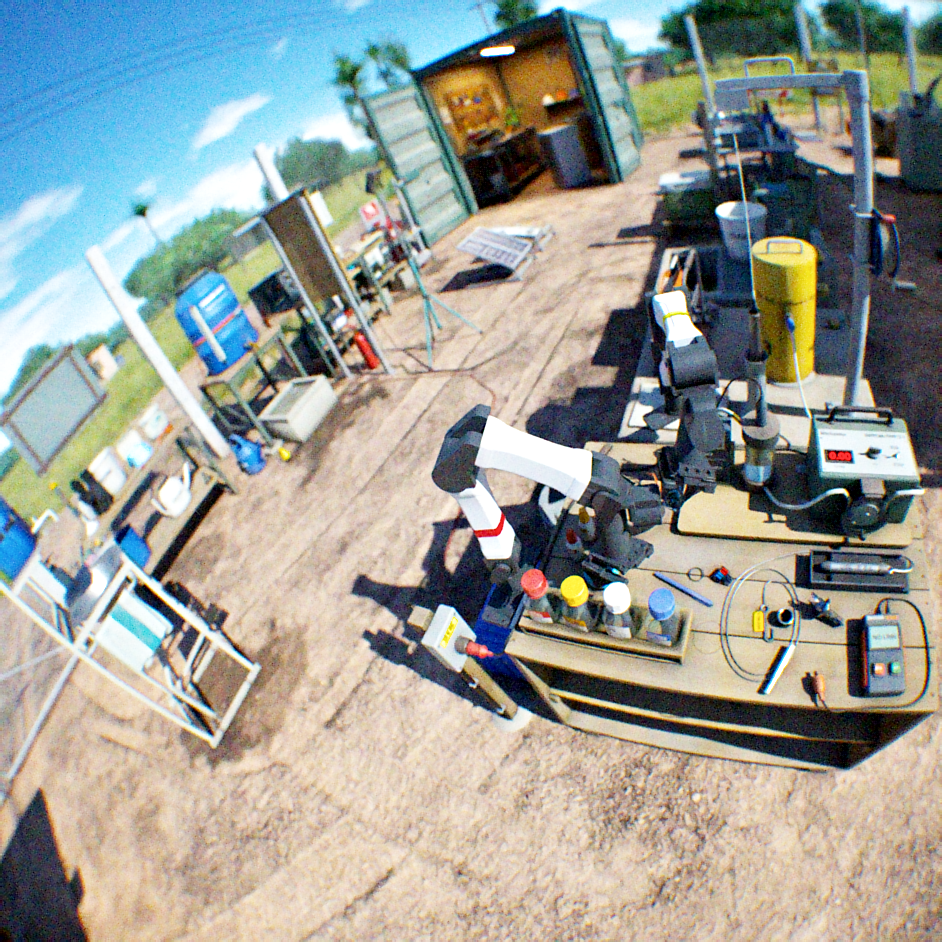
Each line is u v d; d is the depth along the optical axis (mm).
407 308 4425
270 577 2300
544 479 737
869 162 645
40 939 711
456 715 1430
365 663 1709
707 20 20746
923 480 1249
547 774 1183
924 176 2626
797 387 1283
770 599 754
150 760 1590
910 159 2654
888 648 544
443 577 1901
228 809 1329
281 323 6121
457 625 998
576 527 1073
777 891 674
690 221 3352
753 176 3107
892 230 709
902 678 498
